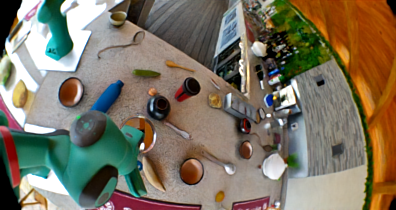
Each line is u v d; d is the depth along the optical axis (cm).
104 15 56.4
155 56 74.6
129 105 57.5
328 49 127.1
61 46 30.6
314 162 103.9
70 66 38.9
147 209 45.1
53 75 31.8
